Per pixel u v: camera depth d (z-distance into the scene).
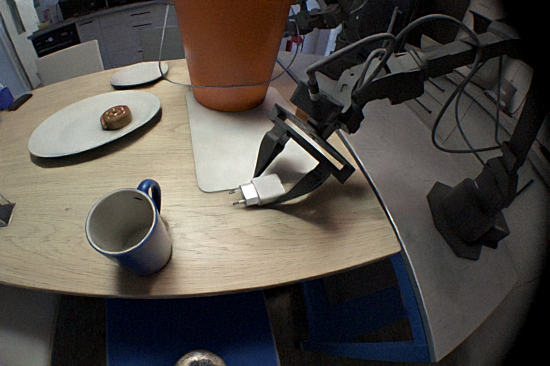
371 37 0.113
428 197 0.325
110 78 0.649
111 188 0.344
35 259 0.259
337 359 0.652
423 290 0.220
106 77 0.660
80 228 0.296
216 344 0.408
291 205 0.316
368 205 0.309
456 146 0.613
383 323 0.557
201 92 0.445
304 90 0.183
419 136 0.471
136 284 0.247
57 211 0.315
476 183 0.234
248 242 0.281
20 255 0.260
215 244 0.281
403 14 0.644
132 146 0.409
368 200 0.315
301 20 0.460
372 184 0.364
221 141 0.404
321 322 0.604
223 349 0.401
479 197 0.221
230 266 0.261
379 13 0.804
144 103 0.486
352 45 0.119
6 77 2.170
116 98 0.512
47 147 0.408
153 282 0.249
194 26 0.313
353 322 0.585
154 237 0.199
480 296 0.176
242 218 0.305
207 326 0.436
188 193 0.334
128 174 0.363
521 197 0.275
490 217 0.195
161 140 0.417
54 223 0.300
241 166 0.362
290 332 0.760
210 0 0.252
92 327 0.770
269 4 0.262
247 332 0.424
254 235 0.287
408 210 0.317
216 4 0.263
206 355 0.348
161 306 0.466
